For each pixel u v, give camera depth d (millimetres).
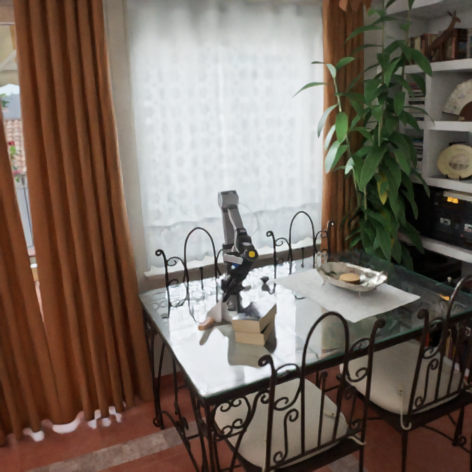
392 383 1707
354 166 2489
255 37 2387
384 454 2029
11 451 2116
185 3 2158
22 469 2000
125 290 2278
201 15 2310
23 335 2173
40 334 2134
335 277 2115
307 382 1763
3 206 1994
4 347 2116
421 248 2538
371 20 2703
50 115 1915
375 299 1921
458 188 2385
